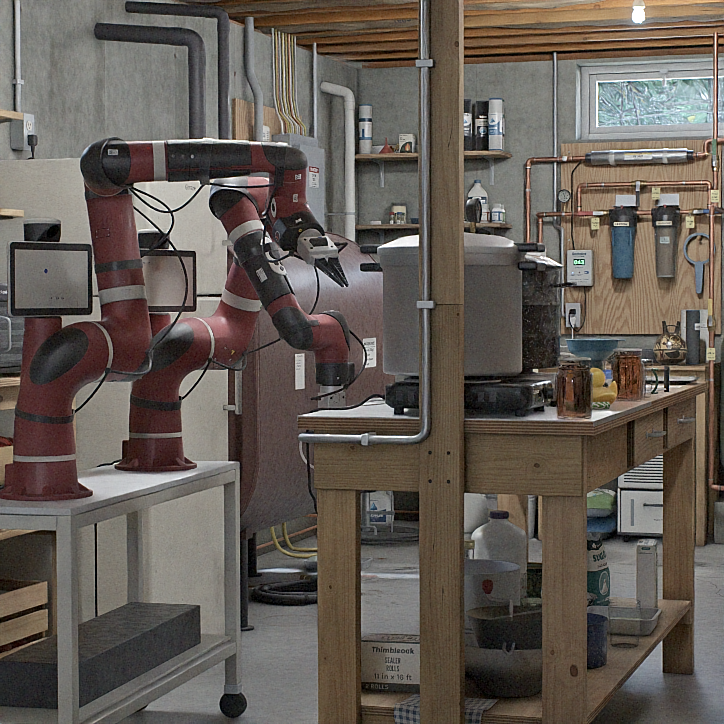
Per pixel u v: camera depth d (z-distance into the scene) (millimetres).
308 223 4058
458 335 3847
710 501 8604
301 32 8240
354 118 8640
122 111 6625
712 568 7543
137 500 4204
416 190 9109
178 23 7090
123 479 4438
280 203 4102
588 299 8842
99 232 4166
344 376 4554
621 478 8311
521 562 5100
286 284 4470
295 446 6284
